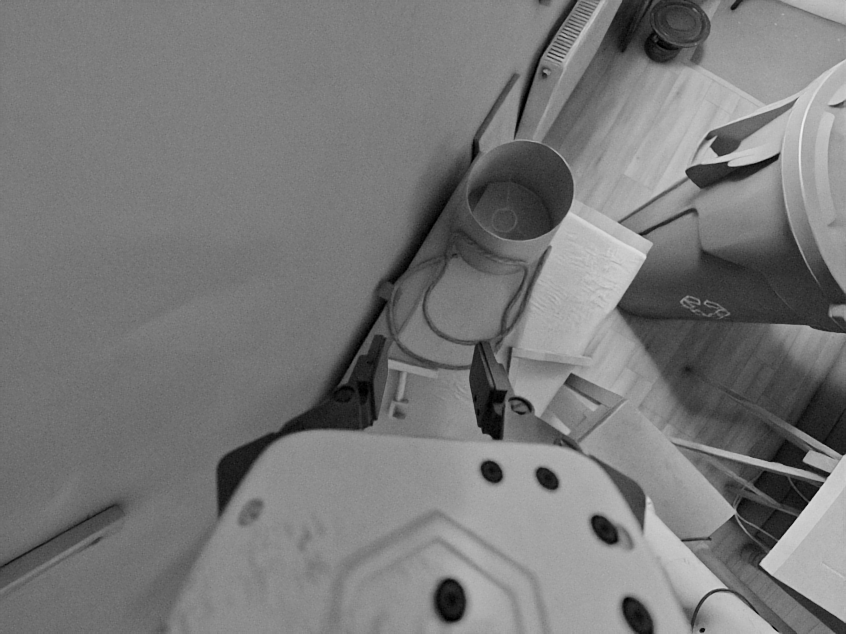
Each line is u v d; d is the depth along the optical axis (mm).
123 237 120
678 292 774
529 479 55
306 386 490
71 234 99
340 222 291
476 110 451
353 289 433
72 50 69
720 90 1047
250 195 174
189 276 167
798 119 360
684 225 675
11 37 58
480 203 517
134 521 235
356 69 186
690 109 1082
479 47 323
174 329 177
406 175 366
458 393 534
